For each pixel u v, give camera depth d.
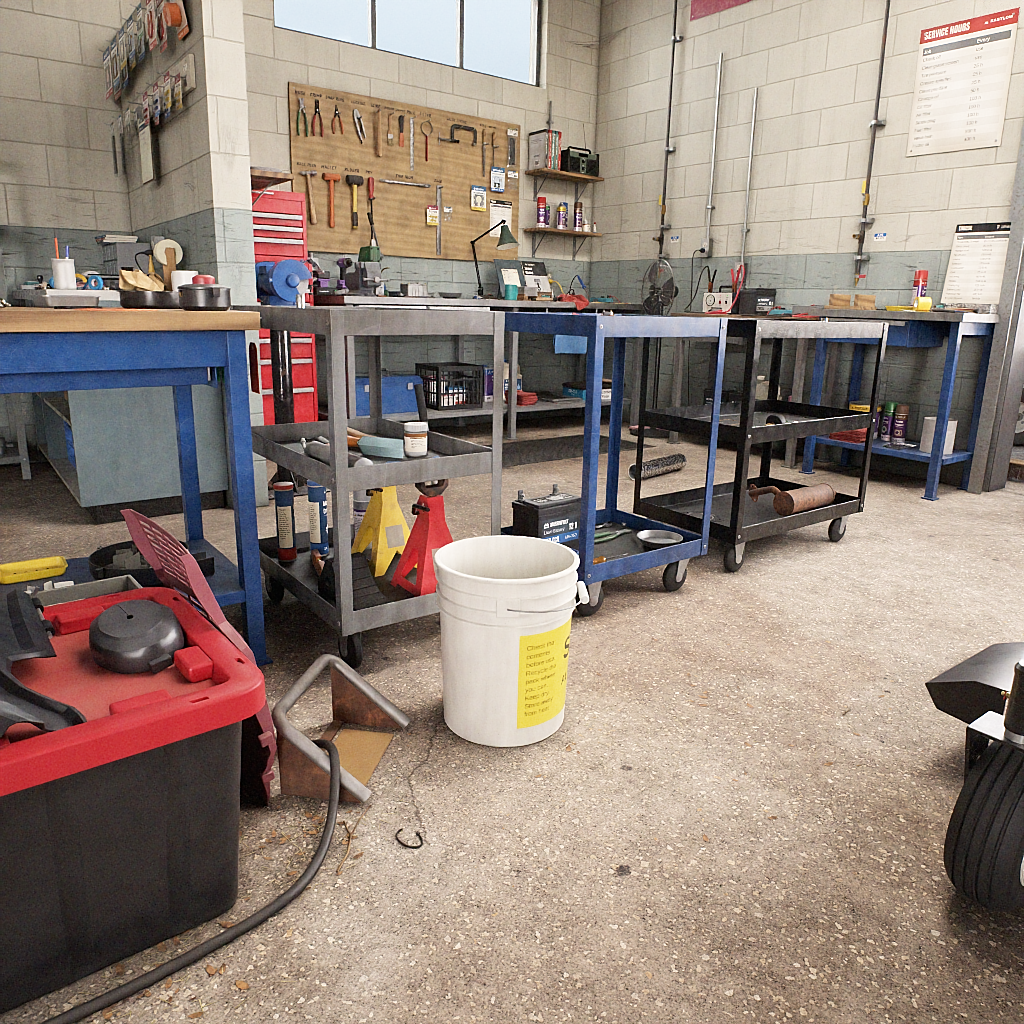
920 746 1.612
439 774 1.482
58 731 0.901
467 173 5.283
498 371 1.896
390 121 4.859
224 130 2.926
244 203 3.030
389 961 1.052
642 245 5.660
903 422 4.140
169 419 3.086
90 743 0.892
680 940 1.100
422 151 5.049
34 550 2.702
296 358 4.347
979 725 1.124
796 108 4.538
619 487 3.872
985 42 3.684
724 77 4.901
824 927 1.127
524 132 5.503
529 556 1.746
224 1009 0.969
